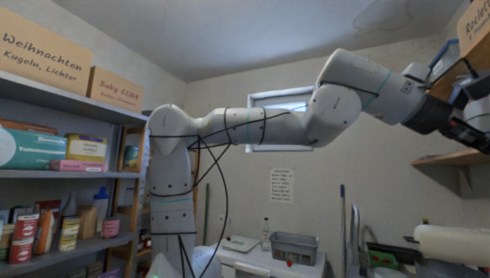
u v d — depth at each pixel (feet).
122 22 5.028
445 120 1.263
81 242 4.056
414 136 4.852
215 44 5.767
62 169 3.506
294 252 4.326
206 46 5.877
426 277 2.551
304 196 5.733
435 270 2.883
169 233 1.502
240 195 6.585
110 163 5.509
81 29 4.976
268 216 6.088
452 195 4.410
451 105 1.282
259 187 6.349
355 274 3.413
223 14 4.643
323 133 1.500
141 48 6.094
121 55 5.889
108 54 5.552
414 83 1.308
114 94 4.520
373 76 1.352
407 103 1.295
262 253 4.786
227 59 6.518
